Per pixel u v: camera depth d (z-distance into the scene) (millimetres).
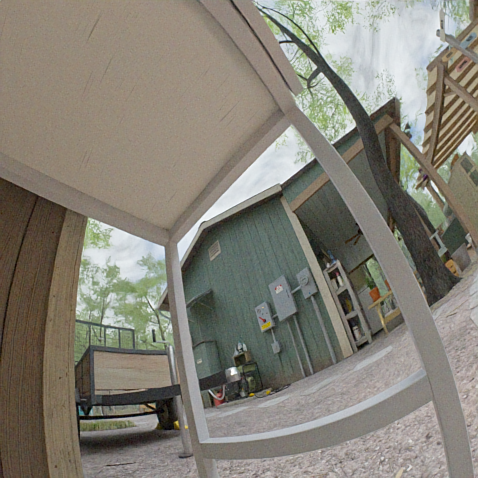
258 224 4547
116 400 1061
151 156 491
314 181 3590
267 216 4426
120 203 561
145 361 1530
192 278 5716
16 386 240
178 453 975
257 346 3797
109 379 1215
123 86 347
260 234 4442
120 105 373
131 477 605
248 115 488
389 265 249
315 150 388
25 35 177
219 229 5412
